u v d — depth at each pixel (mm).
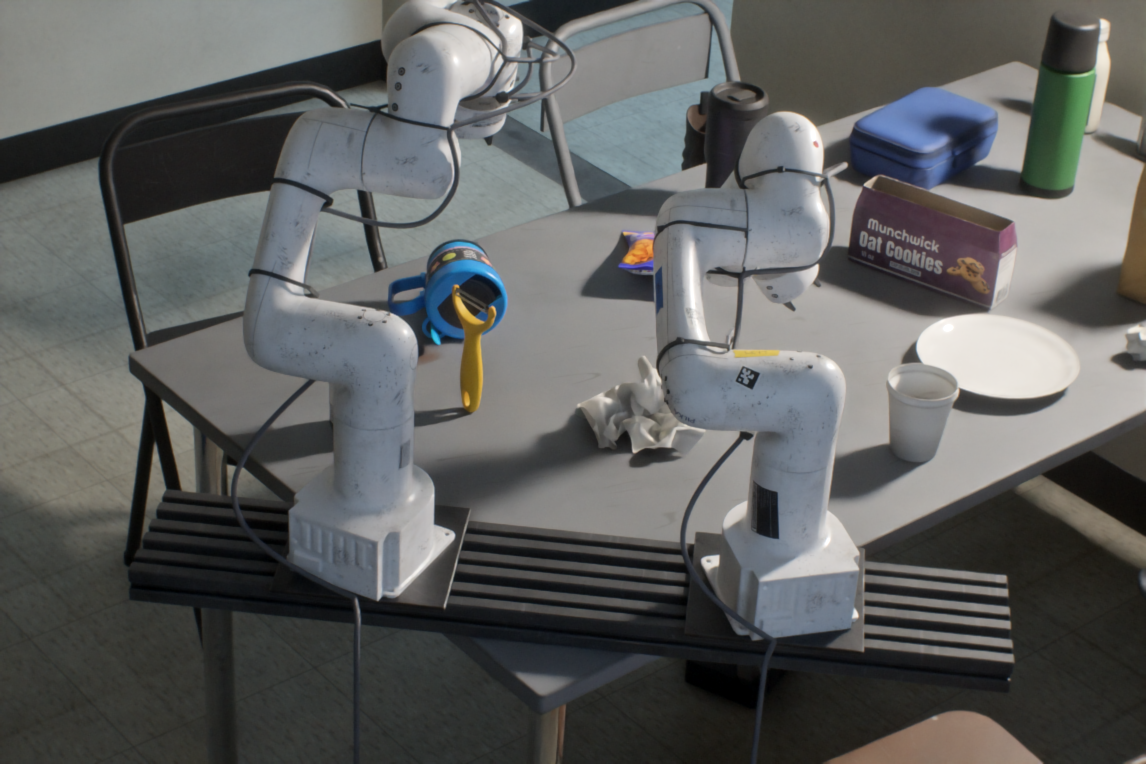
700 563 2411
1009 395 2793
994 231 2938
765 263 2345
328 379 2269
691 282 2270
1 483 3825
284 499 2586
